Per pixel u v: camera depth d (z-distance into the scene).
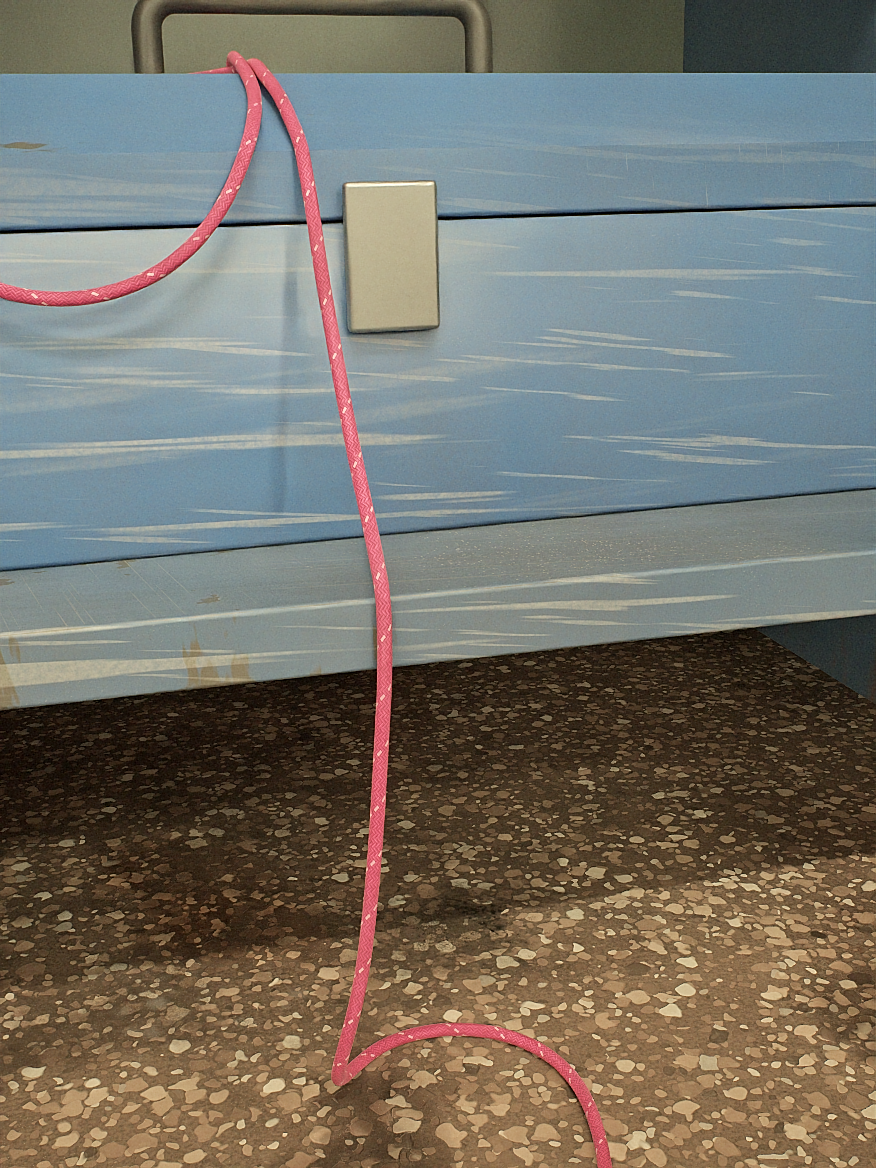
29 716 0.867
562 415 0.514
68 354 0.456
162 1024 0.538
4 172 0.436
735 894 0.625
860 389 0.548
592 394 0.515
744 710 0.845
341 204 0.469
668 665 0.929
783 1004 0.540
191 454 0.477
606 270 0.503
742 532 0.499
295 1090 0.496
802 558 0.465
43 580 0.459
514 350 0.501
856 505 0.536
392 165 0.471
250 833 0.698
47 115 0.453
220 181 0.456
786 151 0.511
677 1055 0.510
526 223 0.490
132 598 0.435
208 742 0.817
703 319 0.520
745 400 0.534
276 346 0.476
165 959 0.584
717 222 0.511
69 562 0.476
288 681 0.917
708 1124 0.472
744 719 0.831
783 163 0.512
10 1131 0.478
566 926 0.602
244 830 0.702
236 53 0.494
